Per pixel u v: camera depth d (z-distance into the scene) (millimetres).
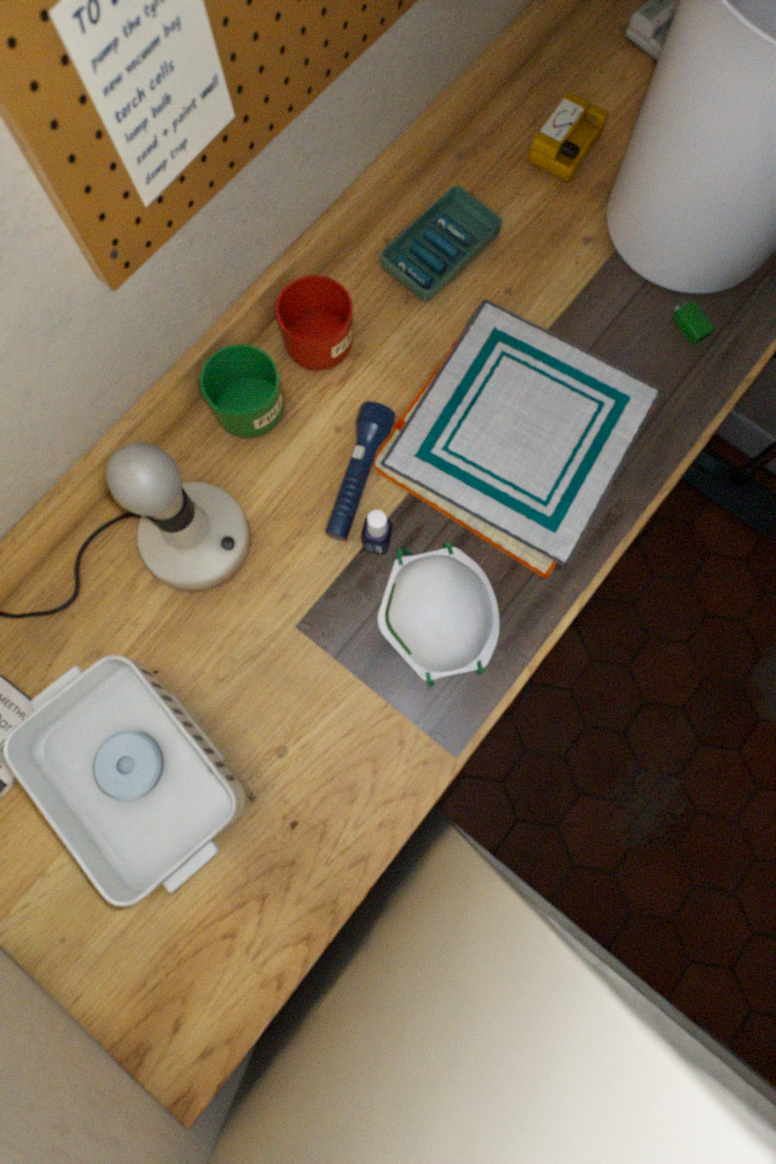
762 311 810
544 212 841
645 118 693
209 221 630
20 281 507
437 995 363
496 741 1571
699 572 1671
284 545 738
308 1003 699
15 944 644
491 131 869
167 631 715
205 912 652
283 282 764
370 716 696
